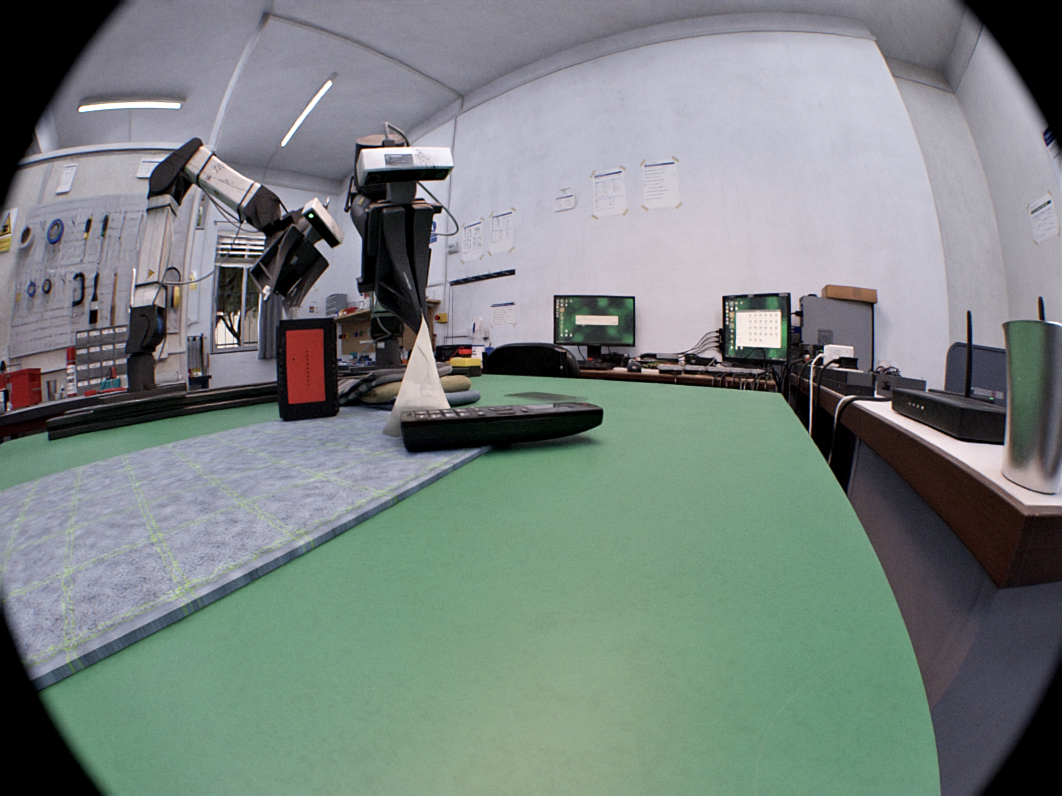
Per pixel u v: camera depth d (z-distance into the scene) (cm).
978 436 14.4
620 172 184.5
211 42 77.6
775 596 9.3
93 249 56.1
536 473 22.7
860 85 89.6
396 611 9.3
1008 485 6.8
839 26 78.9
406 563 12.1
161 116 109.1
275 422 34.9
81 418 21.4
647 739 5.3
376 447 26.3
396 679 6.7
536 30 164.9
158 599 5.8
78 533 5.7
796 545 12.0
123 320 81.0
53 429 15.9
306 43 129.2
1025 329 5.4
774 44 111.4
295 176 313.9
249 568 9.2
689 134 157.8
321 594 9.4
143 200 74.8
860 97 92.9
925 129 85.4
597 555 13.1
